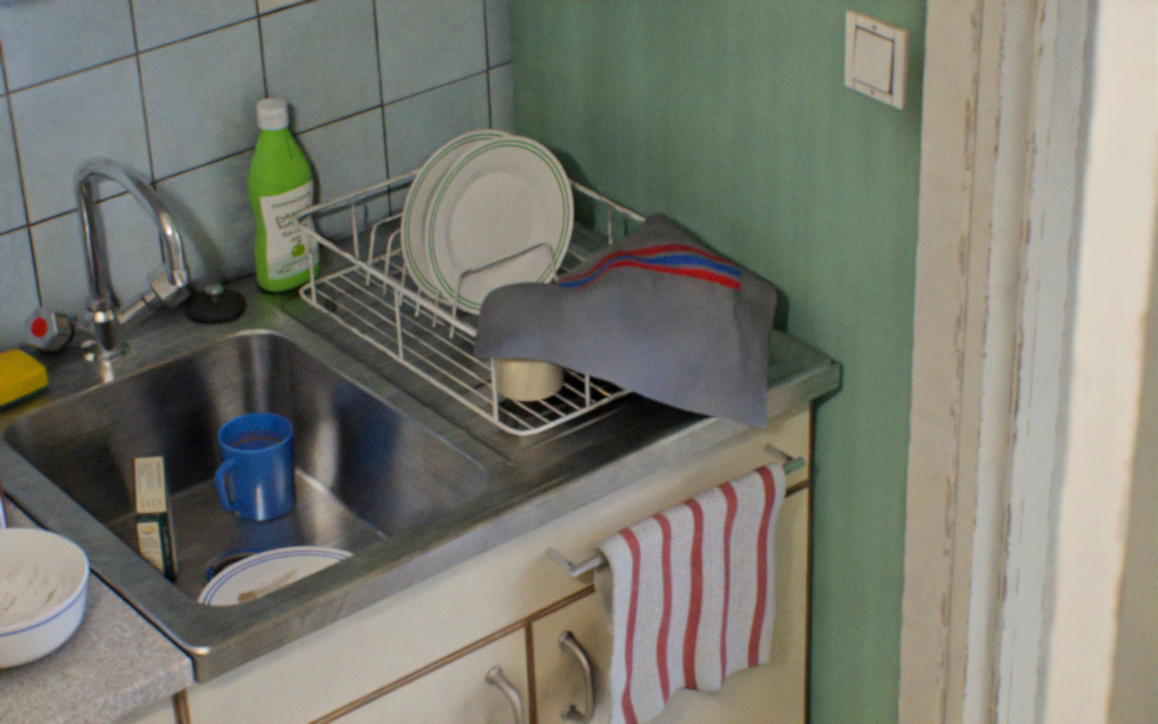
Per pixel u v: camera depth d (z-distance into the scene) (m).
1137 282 1.158
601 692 2.684
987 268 2.465
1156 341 1.178
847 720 2.918
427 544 2.382
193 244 2.803
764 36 2.613
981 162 2.420
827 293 2.676
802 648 2.885
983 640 2.709
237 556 2.664
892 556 2.743
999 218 2.442
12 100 2.586
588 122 2.920
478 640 2.528
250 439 2.751
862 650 2.847
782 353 2.682
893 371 2.633
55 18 2.582
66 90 2.622
